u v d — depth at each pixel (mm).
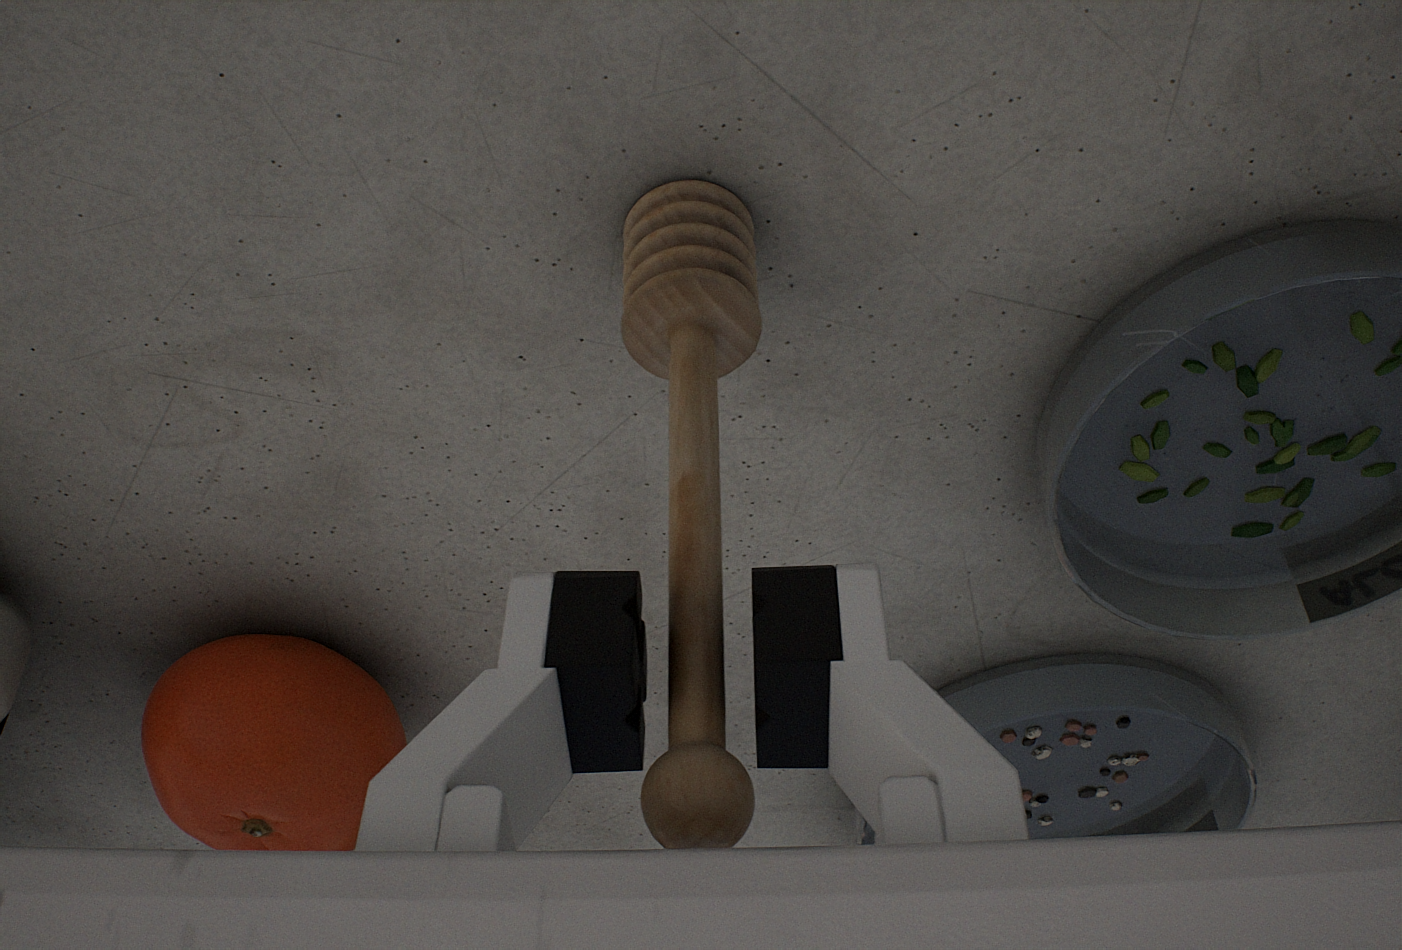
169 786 285
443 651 310
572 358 256
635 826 357
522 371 257
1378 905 122
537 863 131
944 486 279
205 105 219
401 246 238
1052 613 306
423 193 232
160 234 235
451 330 251
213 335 250
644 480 276
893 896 126
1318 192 234
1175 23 213
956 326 253
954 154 229
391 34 212
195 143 224
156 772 286
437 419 265
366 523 283
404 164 228
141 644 307
